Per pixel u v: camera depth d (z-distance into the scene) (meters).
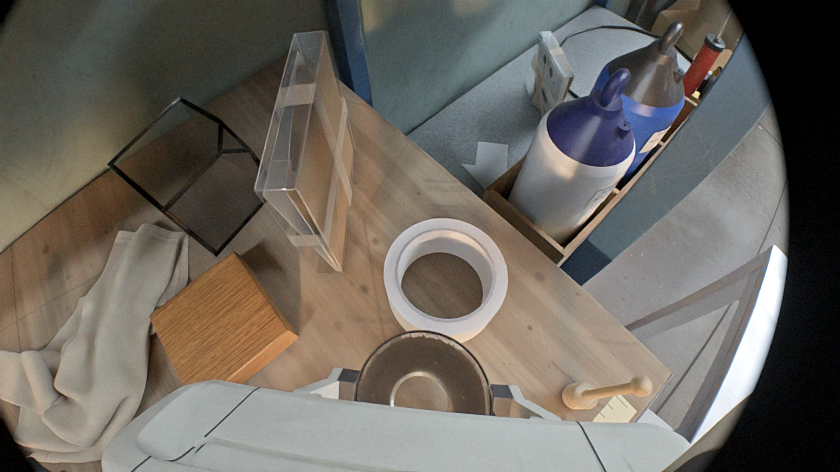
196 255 0.385
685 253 1.191
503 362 0.301
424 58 0.743
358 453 0.111
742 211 1.229
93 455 0.286
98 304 0.350
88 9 0.332
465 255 0.338
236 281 0.330
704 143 0.205
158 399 0.317
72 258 0.404
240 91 0.502
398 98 0.779
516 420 0.131
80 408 0.295
